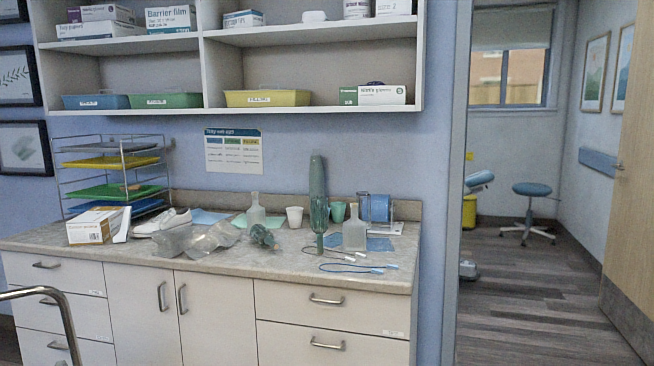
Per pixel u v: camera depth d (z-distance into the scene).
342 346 1.183
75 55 1.811
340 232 1.537
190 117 1.875
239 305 1.287
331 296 1.189
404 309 1.134
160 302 1.330
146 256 1.332
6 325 2.539
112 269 1.405
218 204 1.904
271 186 1.833
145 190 1.880
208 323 1.337
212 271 1.263
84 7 1.635
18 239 1.524
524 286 2.999
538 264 3.394
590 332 2.394
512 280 3.102
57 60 1.726
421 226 1.663
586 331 2.405
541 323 2.500
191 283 1.322
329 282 1.158
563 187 4.126
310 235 1.509
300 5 1.618
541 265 3.372
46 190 2.216
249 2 1.673
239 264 1.247
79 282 1.462
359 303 1.169
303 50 1.652
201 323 1.345
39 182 2.218
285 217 1.752
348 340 1.204
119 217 1.598
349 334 1.199
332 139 1.708
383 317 1.157
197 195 1.926
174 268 1.304
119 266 1.393
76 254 1.409
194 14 1.556
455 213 1.617
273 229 1.589
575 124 3.839
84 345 1.522
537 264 3.394
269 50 1.692
